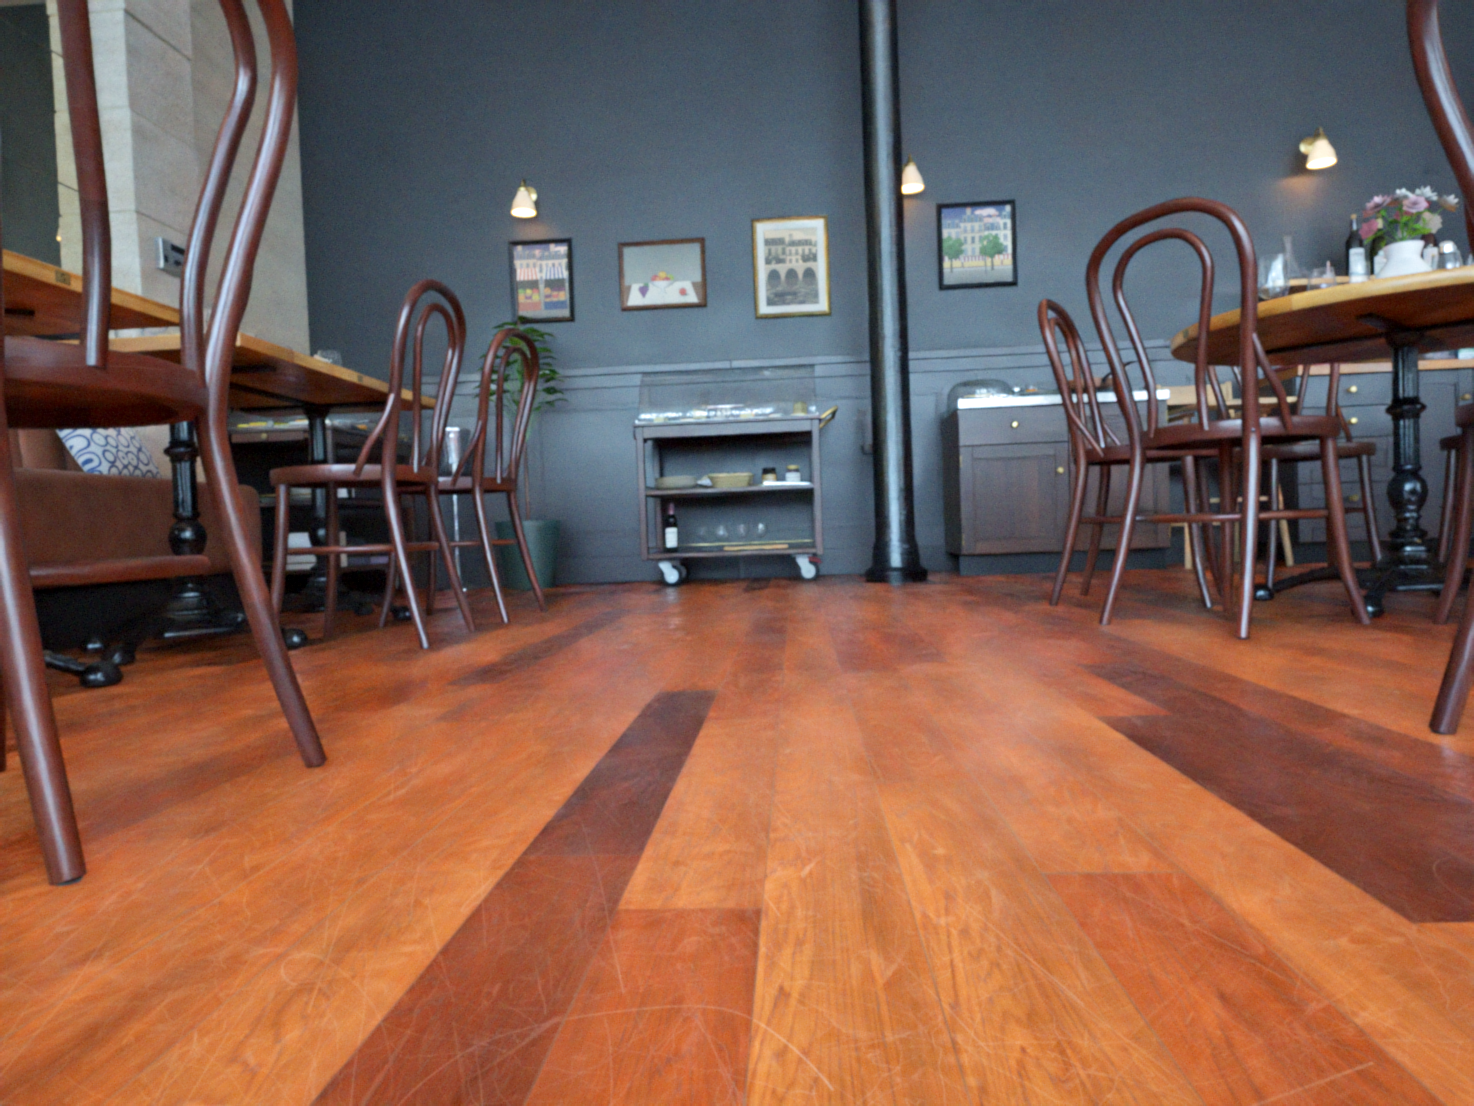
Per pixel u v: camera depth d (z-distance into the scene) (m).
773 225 4.883
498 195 4.983
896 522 4.115
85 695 1.750
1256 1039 0.471
